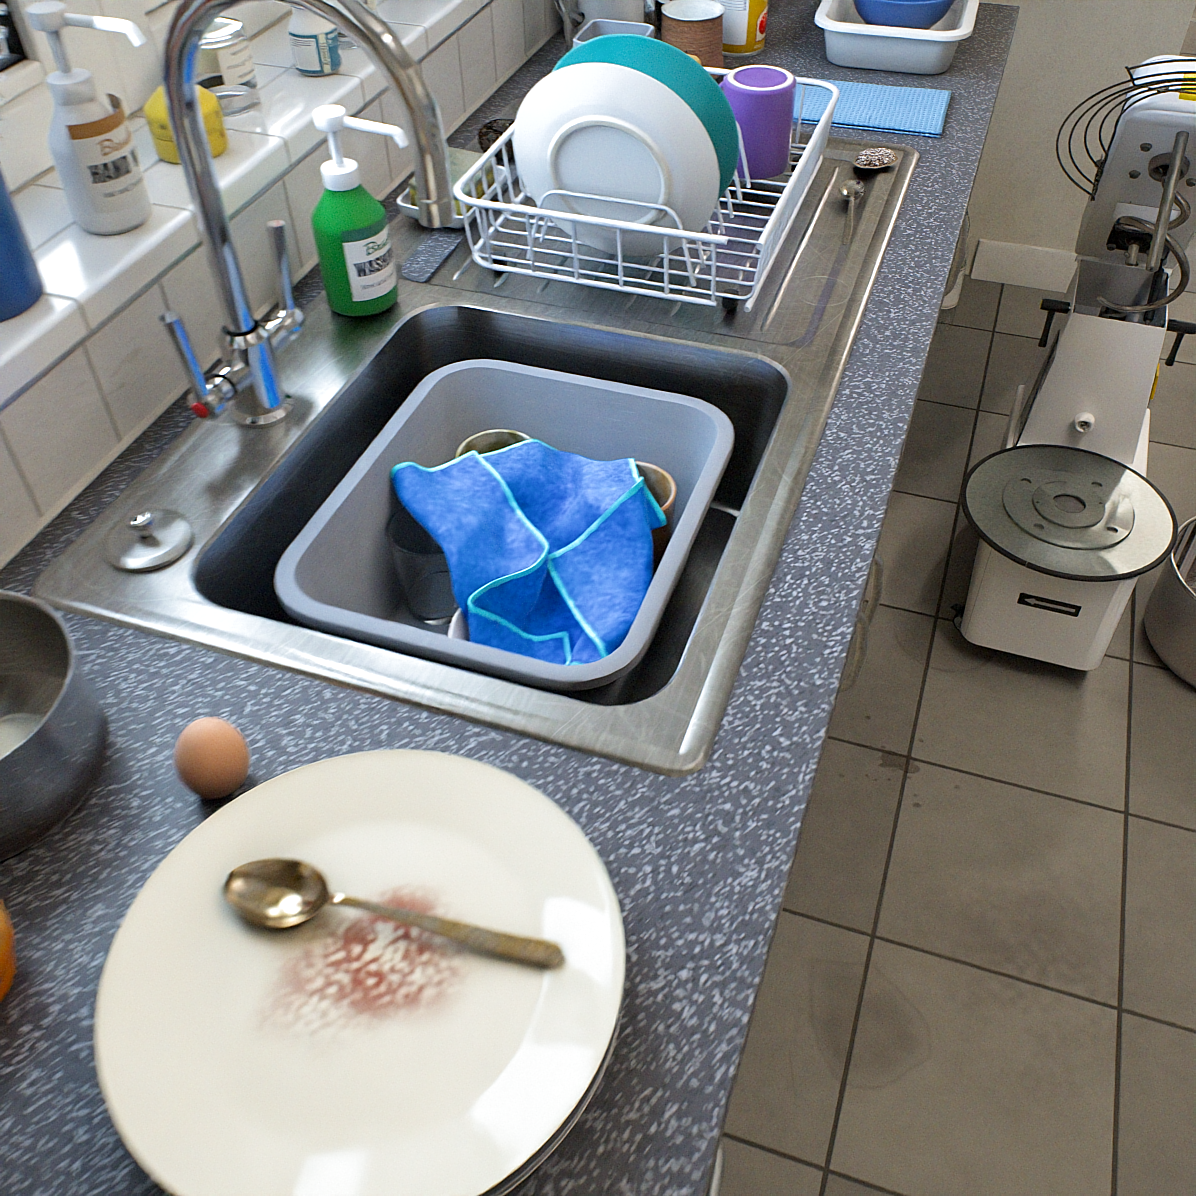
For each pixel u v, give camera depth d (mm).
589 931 600
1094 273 1931
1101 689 1937
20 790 652
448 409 1095
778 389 1033
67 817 693
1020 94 2584
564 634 996
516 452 1062
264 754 729
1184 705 1909
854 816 1765
